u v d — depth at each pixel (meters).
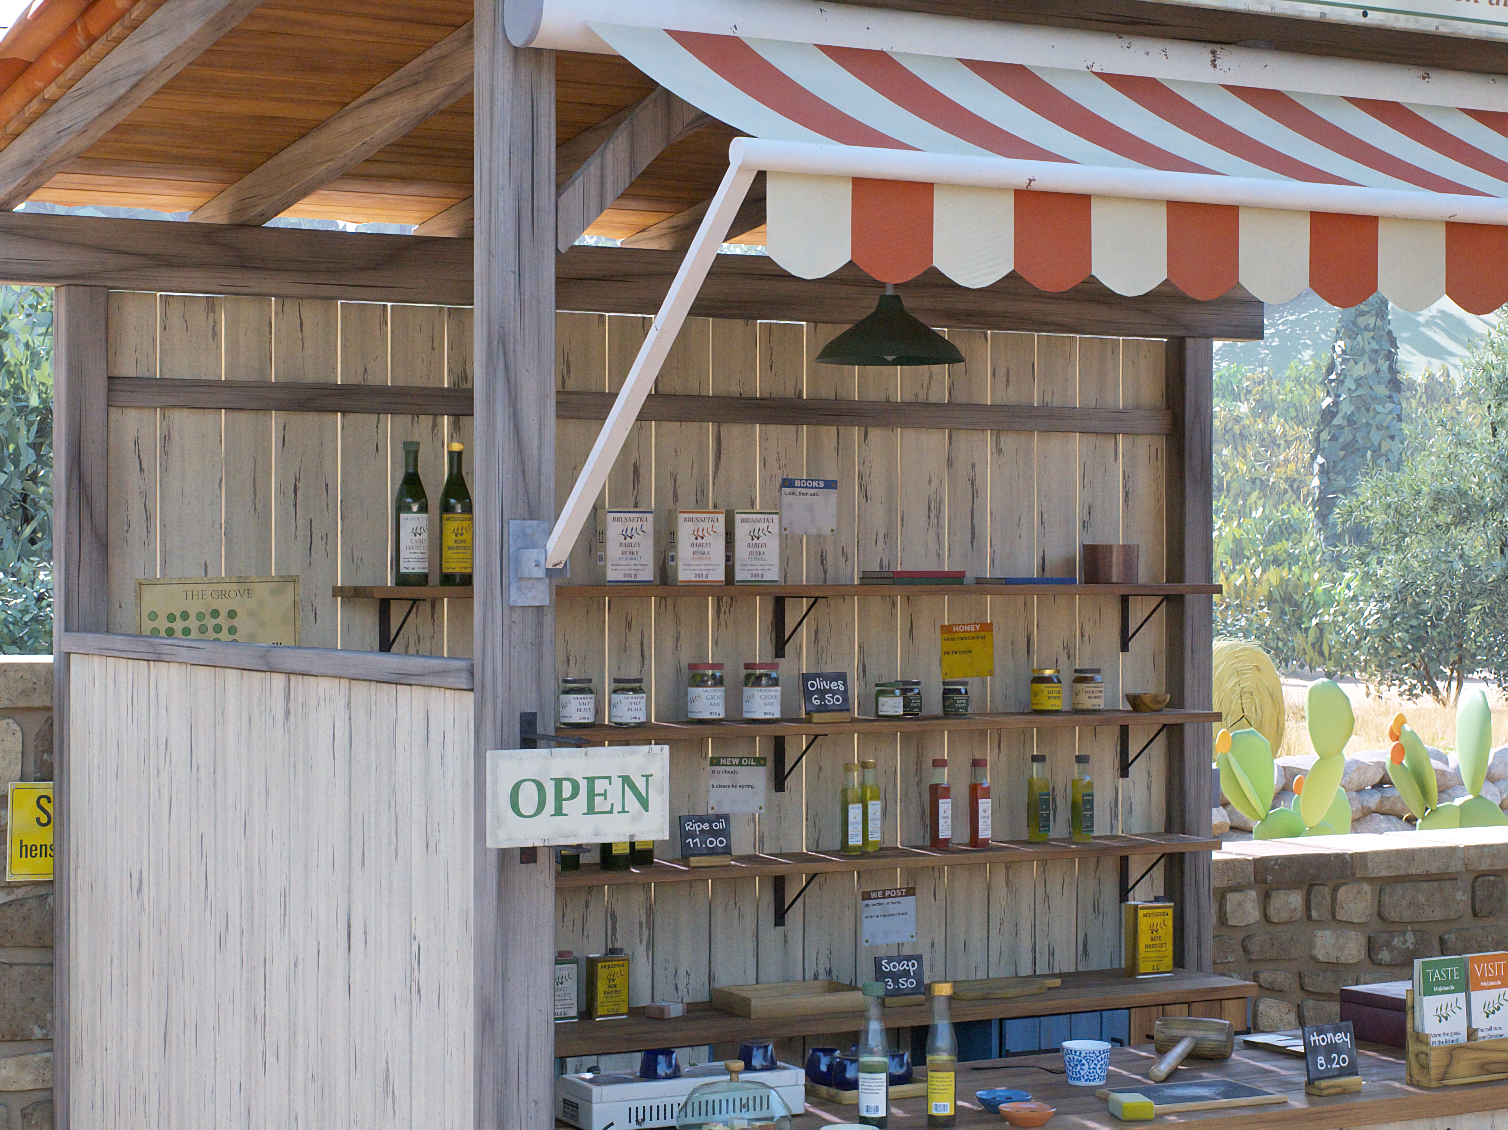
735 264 6.745
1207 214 3.973
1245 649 23.906
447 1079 4.336
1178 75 4.590
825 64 4.189
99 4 5.163
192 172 6.097
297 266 6.237
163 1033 5.484
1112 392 7.354
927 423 7.056
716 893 6.818
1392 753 9.980
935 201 3.764
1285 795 14.779
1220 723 23.698
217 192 6.278
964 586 6.854
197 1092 5.312
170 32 4.918
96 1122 5.844
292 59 5.329
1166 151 4.131
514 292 4.167
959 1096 4.920
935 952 7.106
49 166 5.619
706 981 6.806
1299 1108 4.817
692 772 6.786
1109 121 4.255
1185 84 4.572
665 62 4.004
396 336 6.432
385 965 4.544
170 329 6.187
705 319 6.799
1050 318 7.166
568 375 6.631
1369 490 36.795
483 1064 4.203
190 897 5.351
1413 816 15.199
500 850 4.161
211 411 6.231
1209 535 7.401
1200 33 4.747
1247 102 4.565
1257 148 4.290
